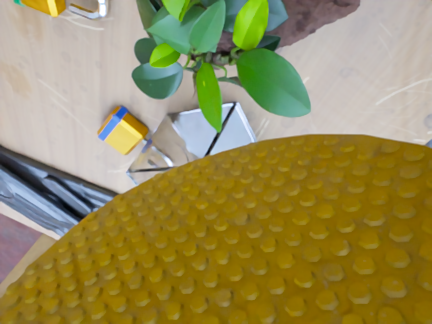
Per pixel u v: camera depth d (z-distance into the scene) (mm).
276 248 64
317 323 50
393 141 73
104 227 88
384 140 76
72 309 71
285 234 65
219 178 86
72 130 441
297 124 307
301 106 187
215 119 194
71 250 86
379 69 251
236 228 71
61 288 77
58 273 81
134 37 307
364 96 268
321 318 51
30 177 547
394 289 50
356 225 61
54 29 336
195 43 187
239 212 74
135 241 80
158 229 79
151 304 64
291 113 192
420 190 62
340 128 294
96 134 428
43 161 524
